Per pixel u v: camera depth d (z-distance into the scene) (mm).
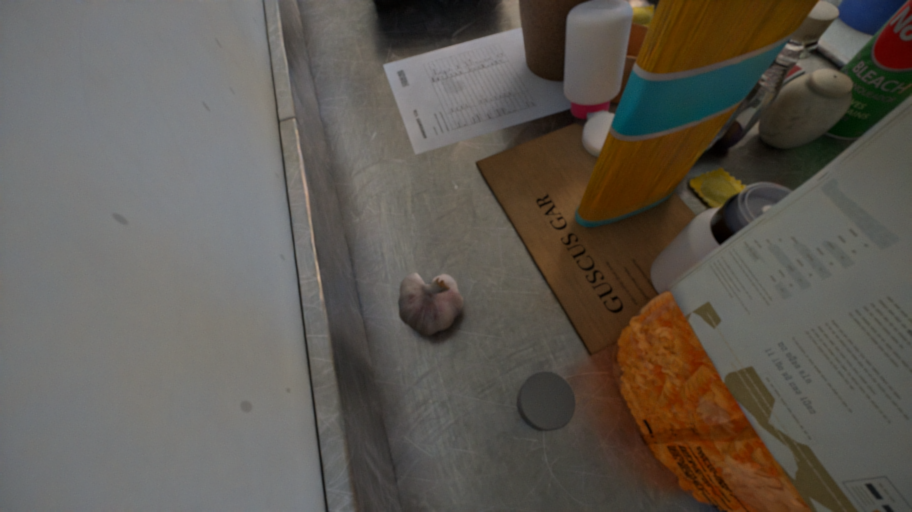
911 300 110
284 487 158
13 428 75
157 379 113
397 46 506
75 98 117
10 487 71
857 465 124
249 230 204
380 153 416
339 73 487
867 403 120
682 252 266
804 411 135
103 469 89
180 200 153
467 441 275
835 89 318
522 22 414
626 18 317
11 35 103
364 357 288
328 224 313
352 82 477
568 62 358
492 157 397
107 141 124
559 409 248
